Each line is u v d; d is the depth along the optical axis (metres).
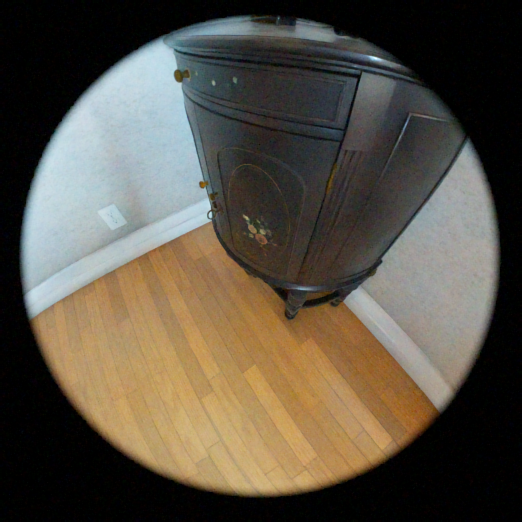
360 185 0.282
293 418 0.637
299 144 0.252
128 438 0.584
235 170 0.340
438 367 0.581
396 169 0.259
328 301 0.729
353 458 0.559
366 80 0.174
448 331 0.502
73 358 0.719
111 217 0.782
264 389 0.687
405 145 0.229
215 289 0.892
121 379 0.692
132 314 0.829
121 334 0.783
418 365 0.641
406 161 0.249
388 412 0.632
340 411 0.644
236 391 0.684
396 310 0.649
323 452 0.577
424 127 0.209
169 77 0.572
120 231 0.857
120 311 0.835
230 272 0.937
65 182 0.595
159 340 0.775
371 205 0.314
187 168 0.844
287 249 0.438
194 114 0.331
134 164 0.705
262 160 0.293
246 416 0.642
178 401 0.662
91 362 0.717
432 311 0.526
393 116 0.201
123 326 0.801
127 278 0.920
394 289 0.617
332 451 0.578
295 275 0.520
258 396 0.675
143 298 0.868
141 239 0.937
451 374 0.538
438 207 0.399
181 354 0.749
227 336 0.786
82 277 0.860
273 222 0.387
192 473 0.539
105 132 0.576
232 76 0.222
